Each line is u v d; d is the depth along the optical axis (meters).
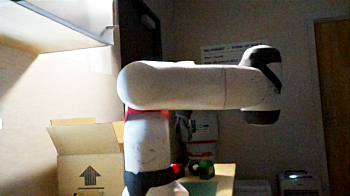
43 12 0.634
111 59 1.582
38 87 1.001
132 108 0.703
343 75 2.890
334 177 2.869
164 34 2.768
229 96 0.668
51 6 0.651
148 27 2.503
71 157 0.889
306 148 2.865
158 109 0.661
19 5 0.586
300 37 2.924
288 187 2.586
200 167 1.142
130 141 0.664
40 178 0.979
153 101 0.611
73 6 0.738
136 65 0.601
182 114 1.242
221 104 0.681
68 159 0.891
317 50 2.955
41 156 0.991
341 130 2.872
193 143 2.740
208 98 0.668
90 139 0.848
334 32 2.927
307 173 2.755
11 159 0.867
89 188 0.873
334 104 2.897
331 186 2.871
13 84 0.895
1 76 0.854
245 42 3.034
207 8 3.156
